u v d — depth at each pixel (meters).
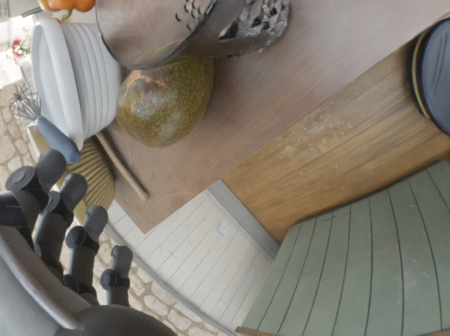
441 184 0.530
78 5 0.139
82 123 0.159
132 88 0.113
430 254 0.397
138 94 0.112
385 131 0.802
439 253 0.365
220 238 1.381
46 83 0.187
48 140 0.143
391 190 0.814
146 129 0.125
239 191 1.584
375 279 0.527
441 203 0.479
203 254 1.241
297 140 1.112
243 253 1.440
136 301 0.885
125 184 0.382
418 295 0.334
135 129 0.127
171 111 0.120
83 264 0.065
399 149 0.797
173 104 0.118
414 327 0.264
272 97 0.144
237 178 1.520
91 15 0.180
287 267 0.999
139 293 0.920
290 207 1.405
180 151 0.232
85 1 0.139
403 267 0.462
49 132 0.144
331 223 1.042
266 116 0.155
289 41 0.113
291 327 0.616
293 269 0.948
